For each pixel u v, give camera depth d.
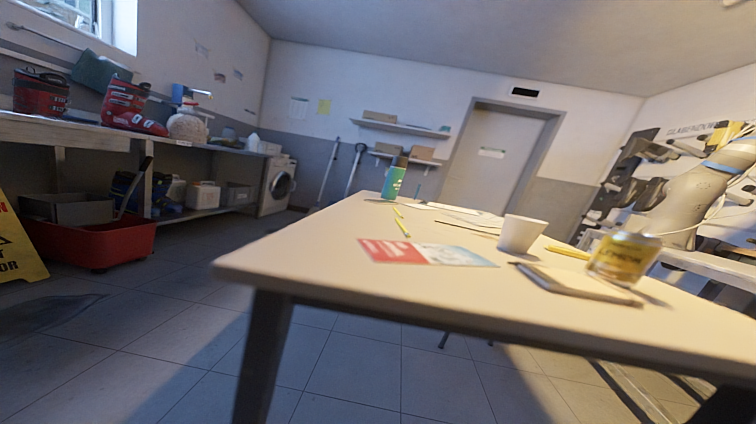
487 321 0.232
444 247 0.433
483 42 2.095
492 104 2.700
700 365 0.232
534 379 0.965
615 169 2.412
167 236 1.701
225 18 2.096
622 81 2.314
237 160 2.482
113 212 1.288
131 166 1.753
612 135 2.663
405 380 0.850
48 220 1.070
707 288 1.241
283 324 0.292
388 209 0.795
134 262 1.293
